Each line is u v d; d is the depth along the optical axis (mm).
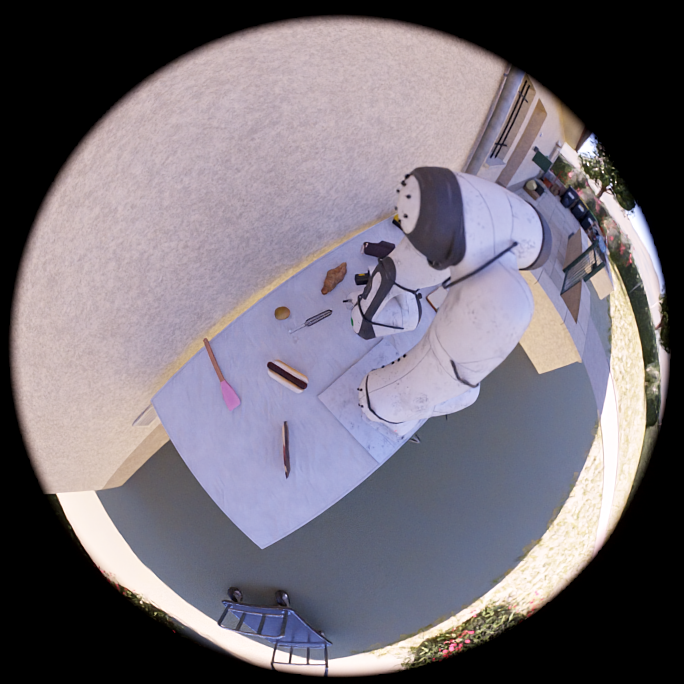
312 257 960
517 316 172
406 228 215
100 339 389
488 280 182
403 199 195
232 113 231
